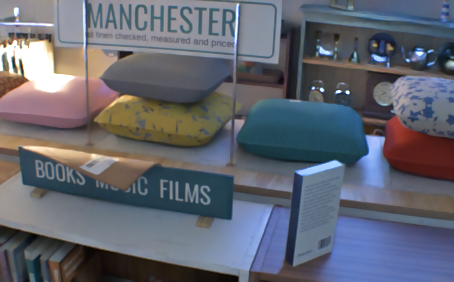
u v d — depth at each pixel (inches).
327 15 106.59
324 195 36.71
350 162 50.96
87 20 49.90
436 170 48.08
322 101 116.36
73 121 56.27
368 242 40.89
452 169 47.33
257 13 45.74
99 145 54.81
